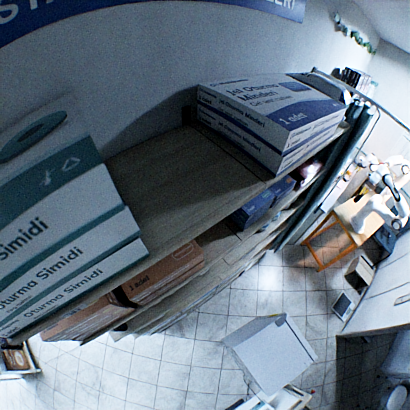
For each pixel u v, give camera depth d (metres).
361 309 1.642
